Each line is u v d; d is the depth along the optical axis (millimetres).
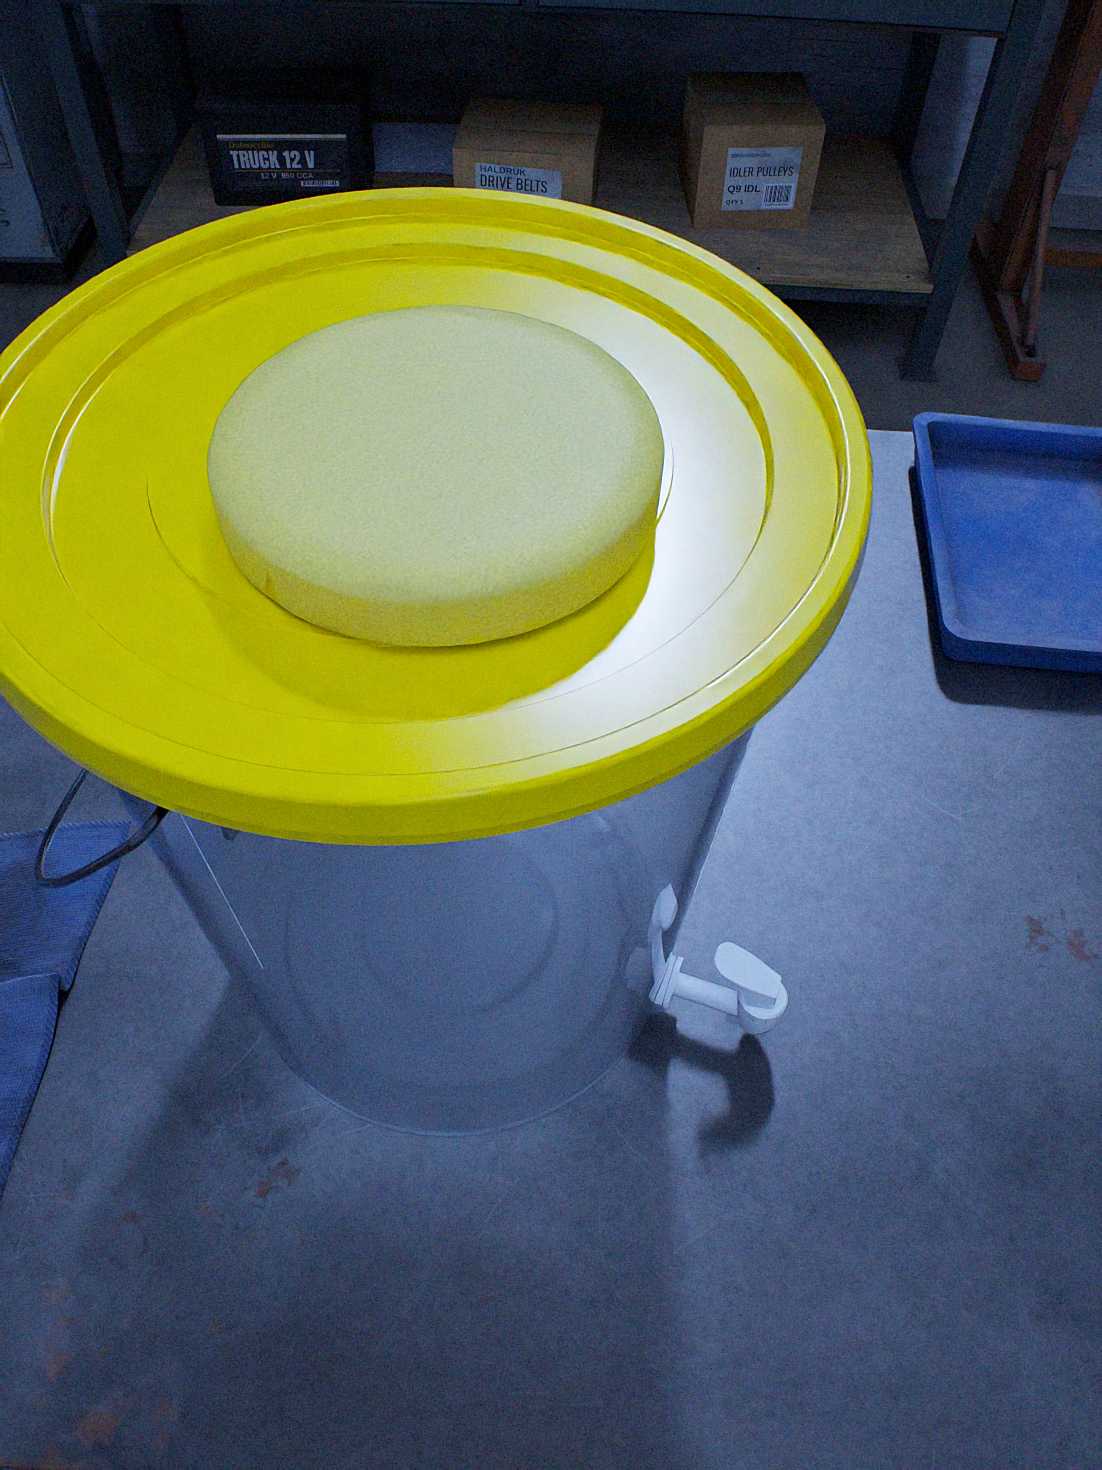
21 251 2497
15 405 421
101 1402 553
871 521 940
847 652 855
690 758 337
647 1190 622
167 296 464
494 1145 635
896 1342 577
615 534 357
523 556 346
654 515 382
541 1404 558
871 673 843
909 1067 665
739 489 409
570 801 324
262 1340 572
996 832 763
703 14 1922
